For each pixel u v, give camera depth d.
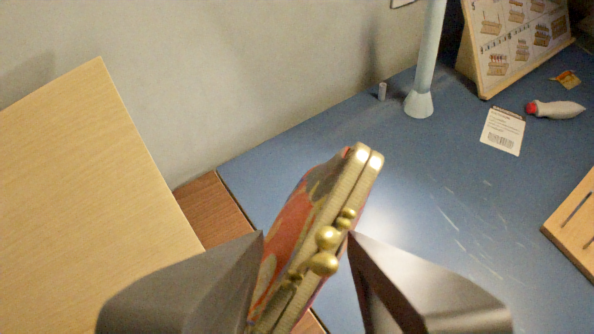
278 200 0.600
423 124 0.676
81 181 0.423
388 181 0.606
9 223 0.390
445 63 0.782
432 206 0.571
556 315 0.442
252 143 0.700
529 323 0.442
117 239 0.463
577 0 0.904
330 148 0.657
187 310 0.072
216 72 0.550
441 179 0.600
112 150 0.431
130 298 0.075
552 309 0.448
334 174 0.146
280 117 0.696
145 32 0.444
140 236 0.476
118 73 0.459
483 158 0.618
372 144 0.656
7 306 0.410
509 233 0.529
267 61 0.591
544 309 0.450
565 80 0.727
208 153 0.652
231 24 0.509
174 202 0.485
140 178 0.456
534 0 0.709
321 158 0.645
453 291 0.080
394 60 0.774
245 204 0.600
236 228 0.575
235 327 0.109
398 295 0.084
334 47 0.653
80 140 0.410
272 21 0.544
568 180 0.574
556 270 0.482
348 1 0.597
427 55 0.591
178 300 0.076
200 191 0.623
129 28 0.427
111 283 0.474
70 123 0.399
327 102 0.744
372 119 0.692
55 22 0.365
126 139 0.435
